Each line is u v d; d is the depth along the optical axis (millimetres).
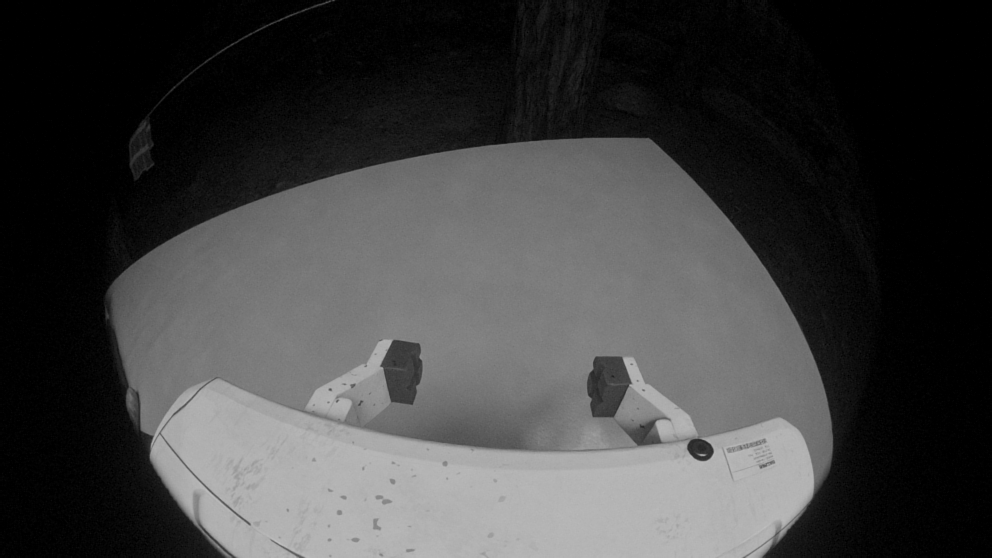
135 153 564
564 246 365
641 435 88
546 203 408
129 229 1531
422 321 297
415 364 107
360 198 397
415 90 2785
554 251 359
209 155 2199
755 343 295
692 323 310
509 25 4283
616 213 409
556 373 274
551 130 1412
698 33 2702
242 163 2027
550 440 236
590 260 355
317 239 350
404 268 332
